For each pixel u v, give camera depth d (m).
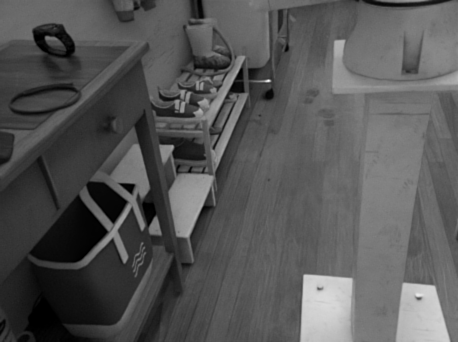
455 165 1.884
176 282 1.424
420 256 1.492
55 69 0.926
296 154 2.059
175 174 1.754
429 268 1.449
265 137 2.212
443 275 1.423
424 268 1.450
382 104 0.844
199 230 1.684
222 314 1.364
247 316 1.351
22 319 1.221
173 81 2.180
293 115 2.375
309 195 1.801
